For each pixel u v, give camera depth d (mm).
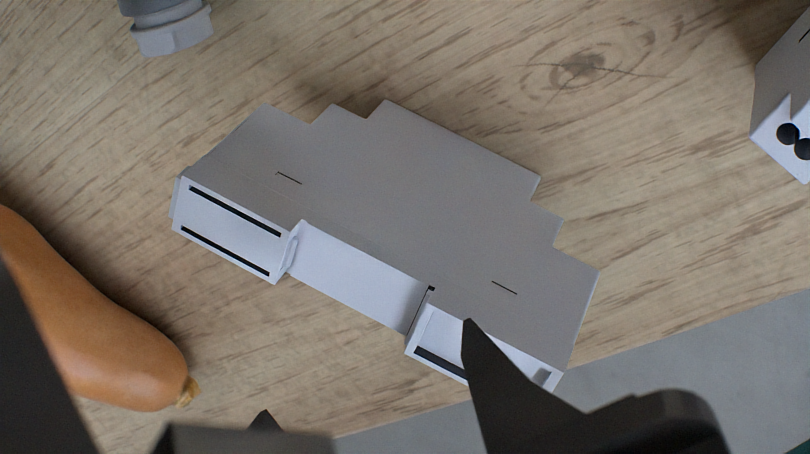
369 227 236
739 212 260
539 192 280
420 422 1667
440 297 226
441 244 240
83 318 344
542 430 135
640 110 255
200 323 362
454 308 225
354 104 286
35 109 335
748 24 231
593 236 281
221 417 388
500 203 260
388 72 277
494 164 273
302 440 71
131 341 351
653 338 293
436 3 260
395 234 237
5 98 338
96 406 419
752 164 251
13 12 315
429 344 234
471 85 269
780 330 1315
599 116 260
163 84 308
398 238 237
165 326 371
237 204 228
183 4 259
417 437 1690
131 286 366
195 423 66
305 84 289
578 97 260
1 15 318
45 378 60
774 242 260
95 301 352
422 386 338
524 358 222
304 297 335
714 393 1414
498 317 227
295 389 362
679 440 103
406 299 232
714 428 103
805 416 1375
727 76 241
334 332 339
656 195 267
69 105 328
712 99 246
